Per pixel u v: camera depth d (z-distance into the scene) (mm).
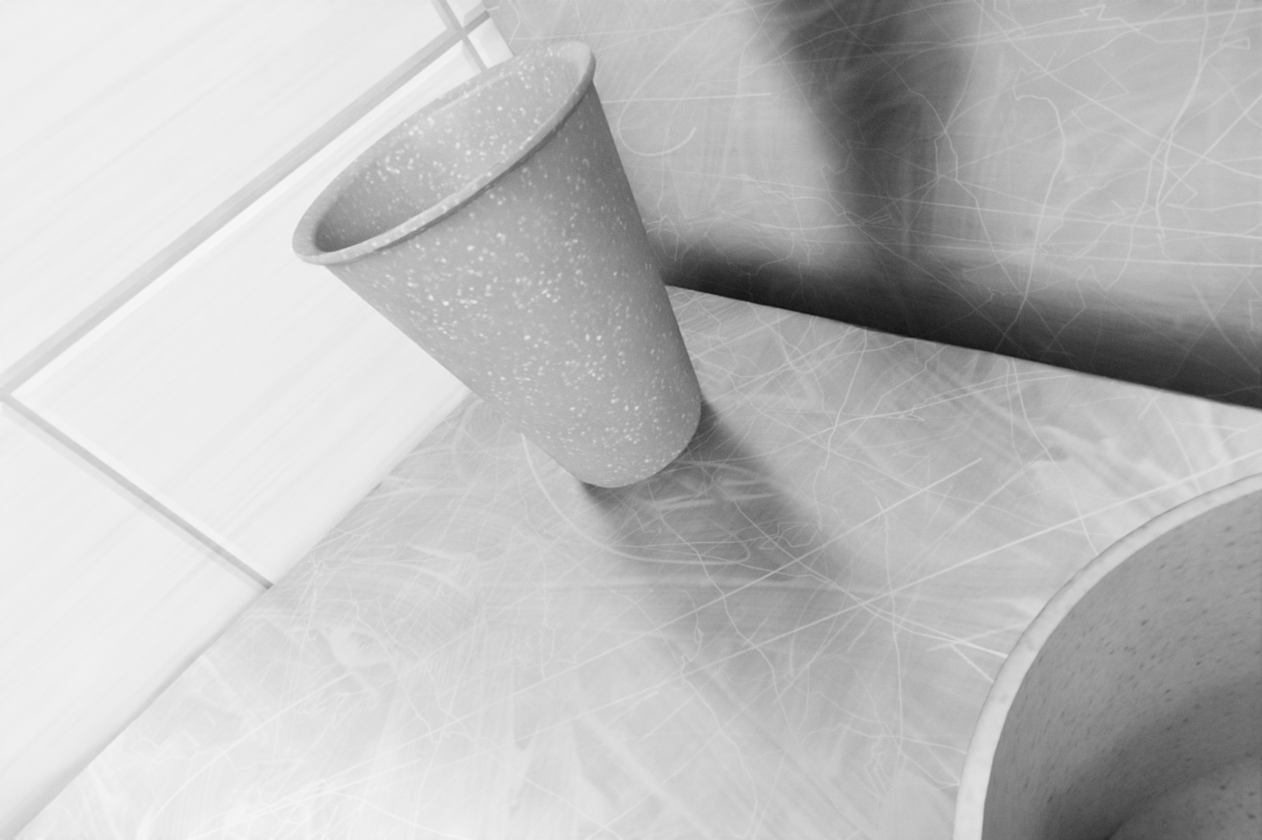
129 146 242
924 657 156
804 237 245
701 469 223
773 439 217
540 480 254
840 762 150
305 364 293
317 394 299
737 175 245
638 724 176
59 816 250
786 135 216
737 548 197
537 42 266
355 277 170
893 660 159
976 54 160
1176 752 105
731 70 212
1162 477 159
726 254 284
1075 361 205
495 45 305
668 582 200
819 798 147
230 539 293
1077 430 175
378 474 323
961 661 152
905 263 222
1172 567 74
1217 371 177
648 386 207
